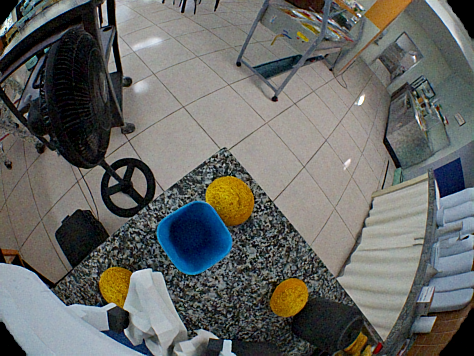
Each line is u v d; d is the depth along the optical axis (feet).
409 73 8.944
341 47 4.639
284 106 5.677
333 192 5.233
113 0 1.634
